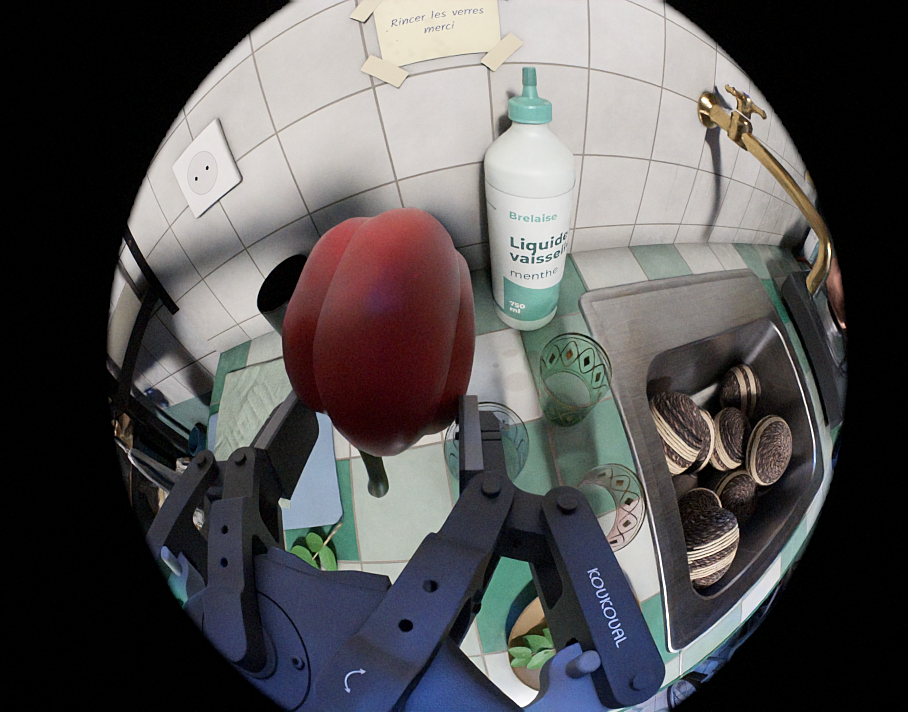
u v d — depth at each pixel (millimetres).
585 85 194
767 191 271
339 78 154
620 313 329
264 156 183
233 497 53
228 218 213
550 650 164
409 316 79
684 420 271
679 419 274
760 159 138
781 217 319
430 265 90
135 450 139
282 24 76
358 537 241
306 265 95
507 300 298
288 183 218
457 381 105
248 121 143
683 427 273
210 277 256
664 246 386
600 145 253
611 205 323
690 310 324
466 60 170
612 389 288
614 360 301
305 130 182
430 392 83
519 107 157
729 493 286
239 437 287
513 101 159
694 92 171
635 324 321
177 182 134
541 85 196
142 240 139
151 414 378
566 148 187
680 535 206
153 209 127
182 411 486
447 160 253
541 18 134
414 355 79
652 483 236
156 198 121
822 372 202
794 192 104
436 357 85
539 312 302
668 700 378
